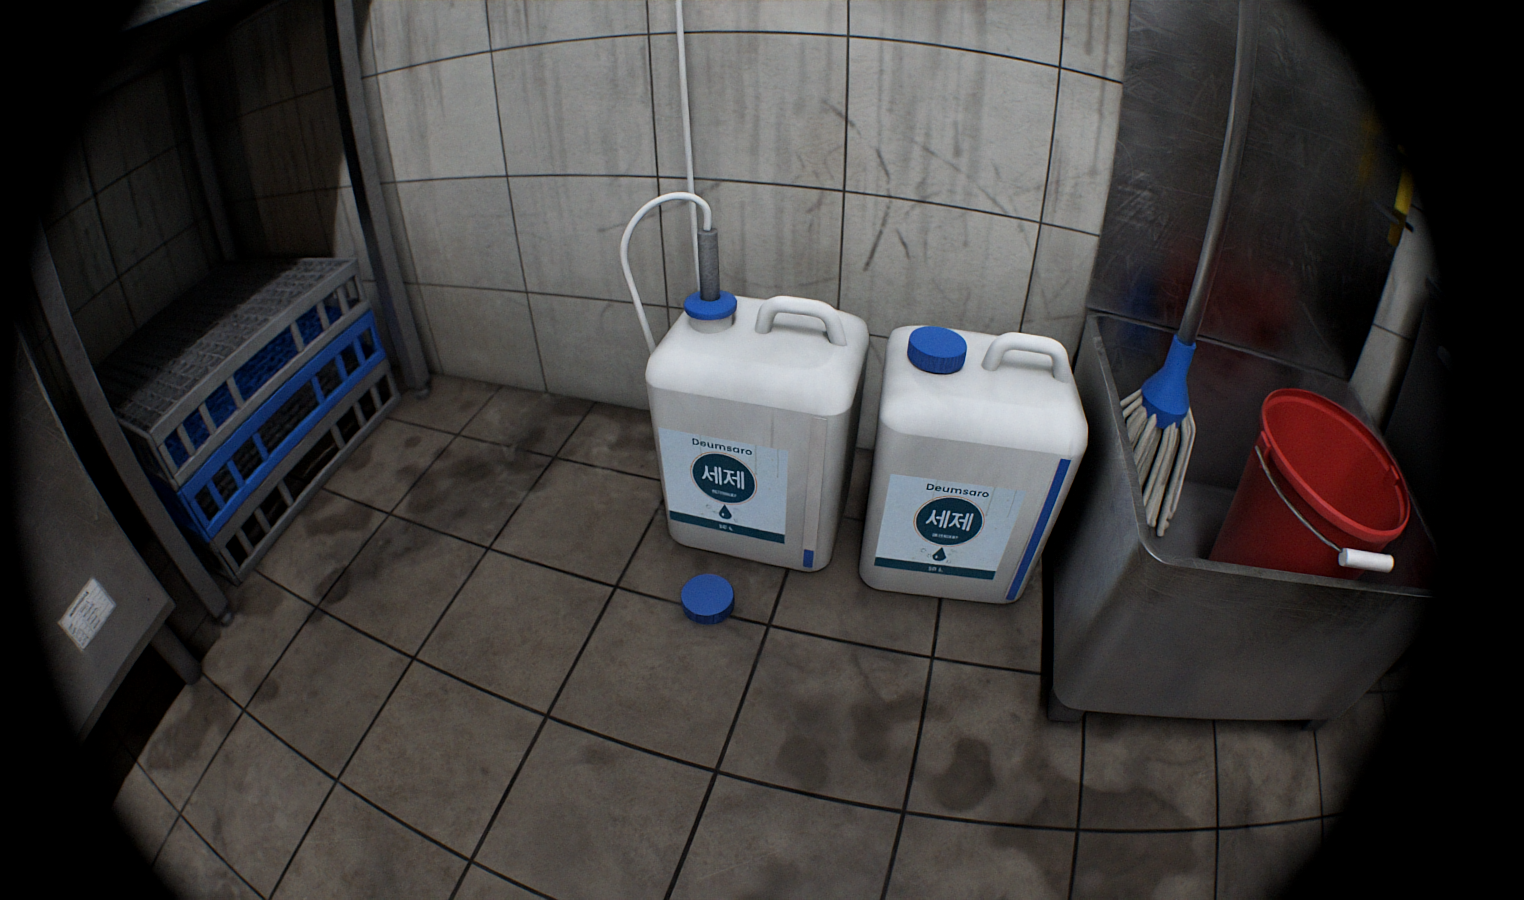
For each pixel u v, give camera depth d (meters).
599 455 1.026
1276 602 0.419
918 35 0.635
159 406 0.678
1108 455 0.591
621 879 0.528
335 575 0.826
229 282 1.002
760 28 0.685
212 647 0.699
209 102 0.970
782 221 0.838
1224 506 0.787
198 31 0.795
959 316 0.838
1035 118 0.648
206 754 0.563
